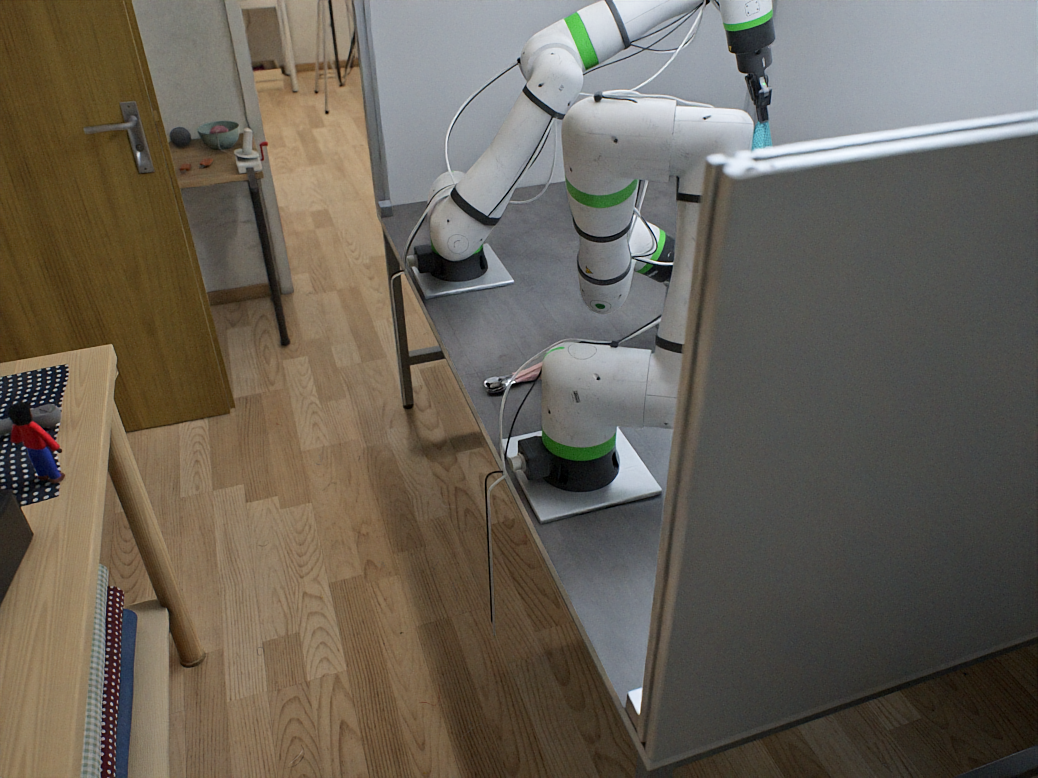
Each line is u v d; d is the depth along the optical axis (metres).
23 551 1.188
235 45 3.075
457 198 1.872
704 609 0.934
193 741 1.932
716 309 0.699
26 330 2.576
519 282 2.167
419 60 2.376
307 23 6.470
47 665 1.041
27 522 1.211
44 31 2.166
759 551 0.908
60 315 2.582
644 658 1.221
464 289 2.120
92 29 2.195
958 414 0.889
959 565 1.066
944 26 2.010
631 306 2.059
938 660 1.195
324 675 2.073
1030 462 0.987
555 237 2.385
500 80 2.482
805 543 0.928
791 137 2.652
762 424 0.796
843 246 0.707
